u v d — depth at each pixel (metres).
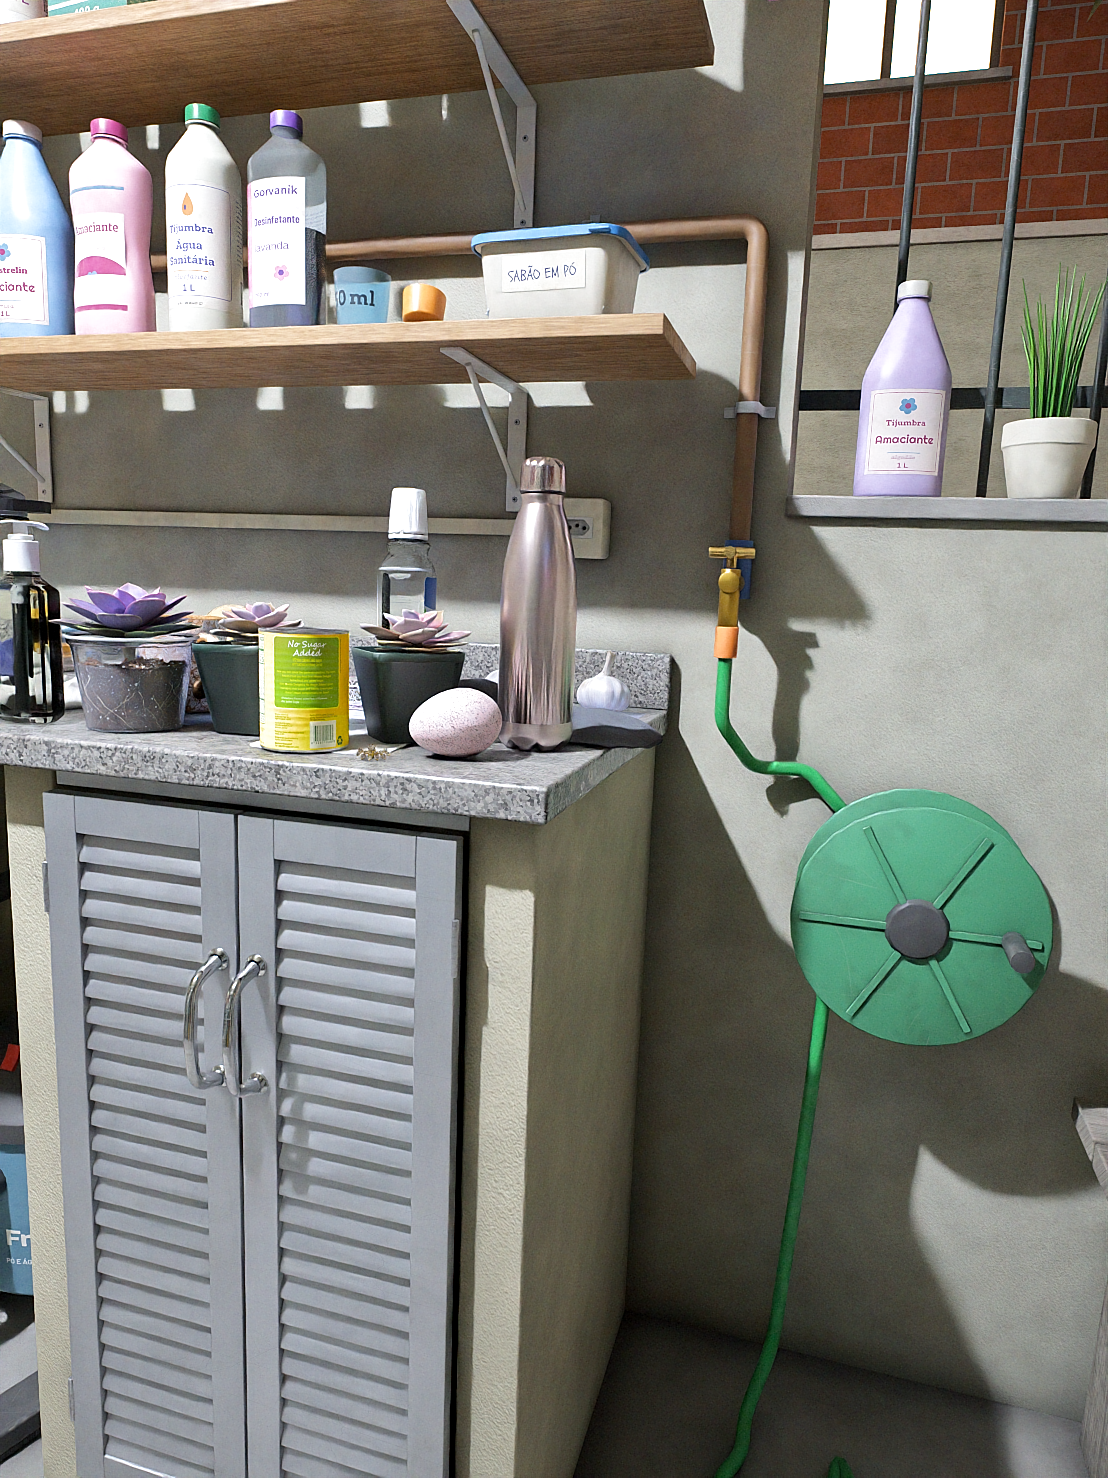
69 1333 0.980
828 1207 1.250
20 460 1.375
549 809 0.726
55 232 1.161
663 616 1.199
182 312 1.093
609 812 0.994
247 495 1.336
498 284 0.983
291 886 0.811
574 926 0.892
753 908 1.221
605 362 1.039
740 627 1.175
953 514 1.079
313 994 0.824
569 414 1.195
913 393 1.086
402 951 0.793
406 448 1.261
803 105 1.073
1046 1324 1.193
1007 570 1.083
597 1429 1.162
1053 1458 1.147
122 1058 0.897
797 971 1.217
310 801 0.813
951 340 3.563
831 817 1.139
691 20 0.971
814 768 1.174
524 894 0.768
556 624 0.843
